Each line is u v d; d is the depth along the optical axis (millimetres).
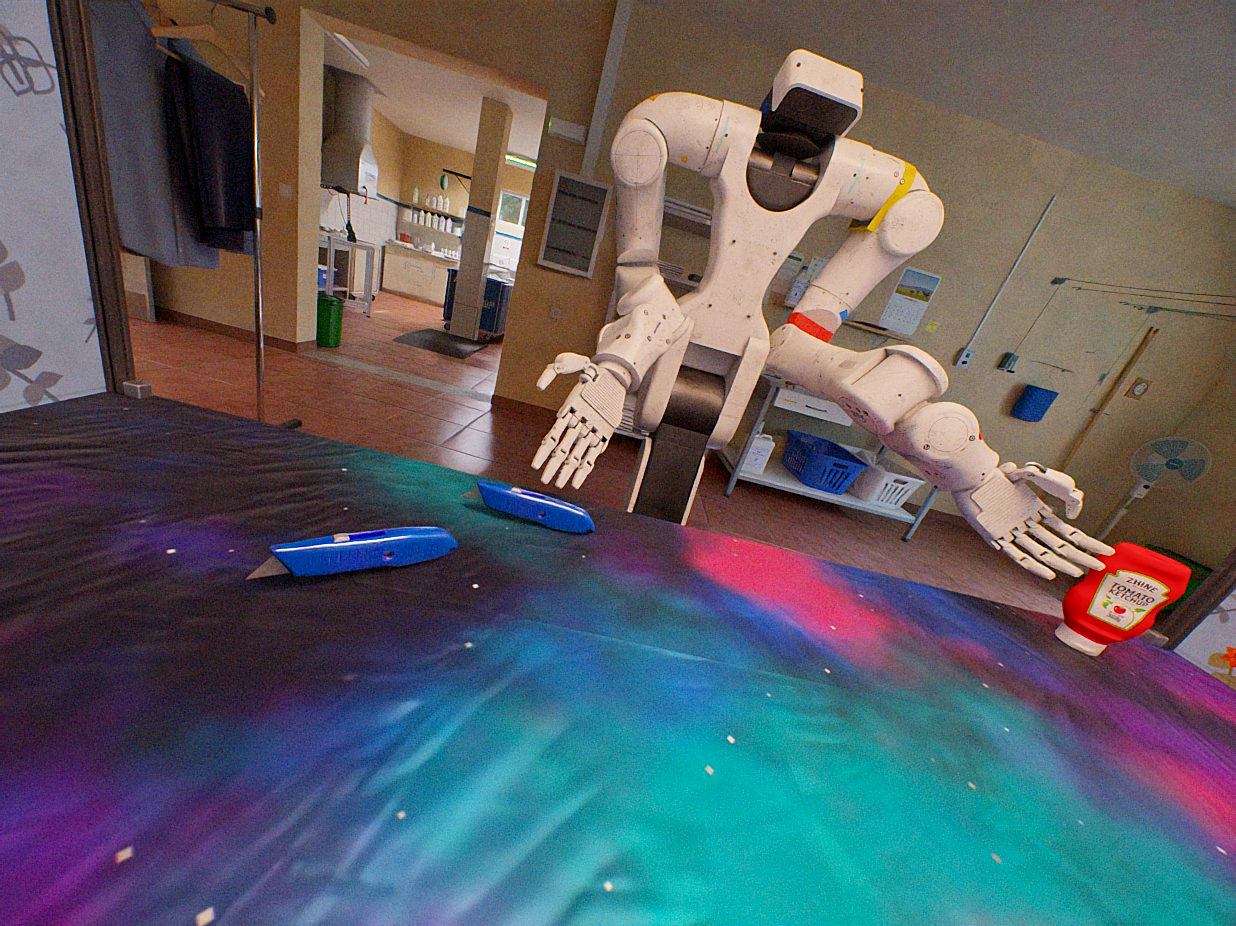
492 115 4934
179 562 329
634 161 707
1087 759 392
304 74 2818
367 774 234
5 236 409
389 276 8015
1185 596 3028
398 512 462
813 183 699
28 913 164
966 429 517
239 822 203
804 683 386
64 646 253
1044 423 3548
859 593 566
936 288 3184
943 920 243
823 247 3098
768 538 2584
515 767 257
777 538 2618
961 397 3480
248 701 252
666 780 274
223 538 363
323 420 2464
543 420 3538
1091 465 3676
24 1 384
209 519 379
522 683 311
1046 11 1930
